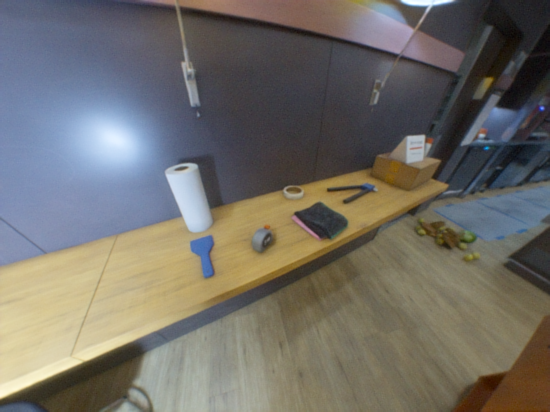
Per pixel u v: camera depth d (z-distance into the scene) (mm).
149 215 579
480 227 2095
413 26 644
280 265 451
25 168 361
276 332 1170
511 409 363
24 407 406
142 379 931
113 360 931
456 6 685
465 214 2355
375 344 1084
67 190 425
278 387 918
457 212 2402
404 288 1421
